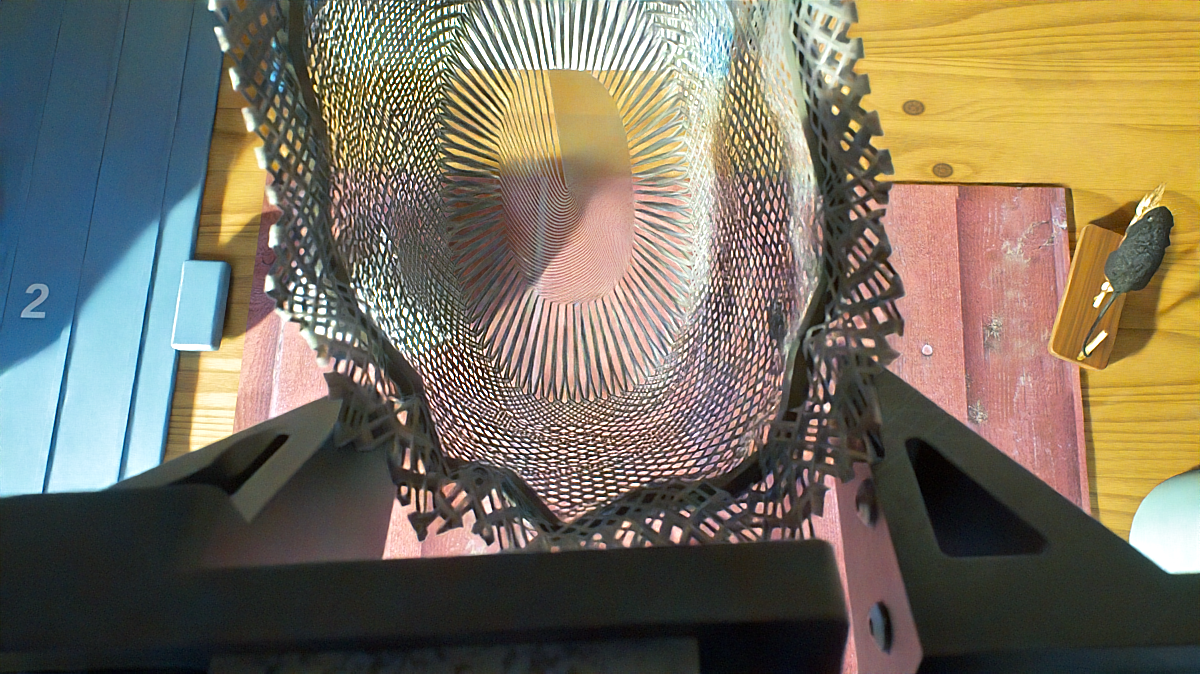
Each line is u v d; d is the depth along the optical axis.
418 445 0.116
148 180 0.589
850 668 0.507
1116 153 0.571
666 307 0.275
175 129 0.597
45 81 0.608
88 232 0.582
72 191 0.590
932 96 0.585
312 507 0.101
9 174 0.594
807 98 0.123
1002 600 0.092
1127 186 0.566
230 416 0.556
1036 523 0.098
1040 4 0.597
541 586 0.070
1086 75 0.584
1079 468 0.527
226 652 0.071
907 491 0.103
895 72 0.590
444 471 0.125
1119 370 0.540
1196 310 0.546
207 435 0.554
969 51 0.591
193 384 0.562
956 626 0.090
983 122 0.580
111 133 0.598
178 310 0.558
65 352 0.563
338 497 0.110
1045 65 0.587
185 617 0.071
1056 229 0.560
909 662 0.094
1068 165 0.571
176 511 0.079
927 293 0.554
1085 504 0.522
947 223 0.564
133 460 0.547
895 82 0.588
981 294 0.553
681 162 0.271
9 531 0.079
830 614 0.066
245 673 0.070
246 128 0.600
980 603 0.092
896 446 0.108
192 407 0.558
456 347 0.241
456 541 0.532
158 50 0.611
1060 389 0.538
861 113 0.112
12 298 0.574
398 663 0.069
